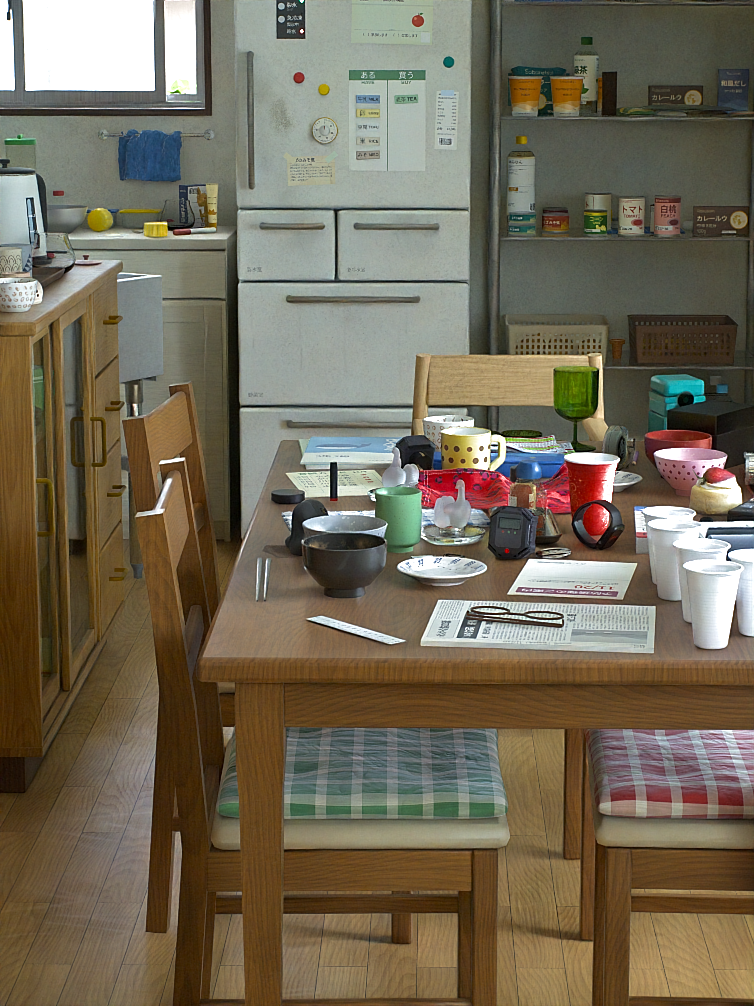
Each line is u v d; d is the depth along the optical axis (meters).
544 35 6.735
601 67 6.749
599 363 4.502
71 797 4.382
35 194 5.096
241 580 3.068
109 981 3.526
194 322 6.468
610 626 2.799
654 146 6.789
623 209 6.482
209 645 2.740
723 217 6.538
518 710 2.746
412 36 6.049
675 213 6.477
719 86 6.631
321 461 3.870
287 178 6.128
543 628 2.790
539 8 6.721
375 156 6.104
